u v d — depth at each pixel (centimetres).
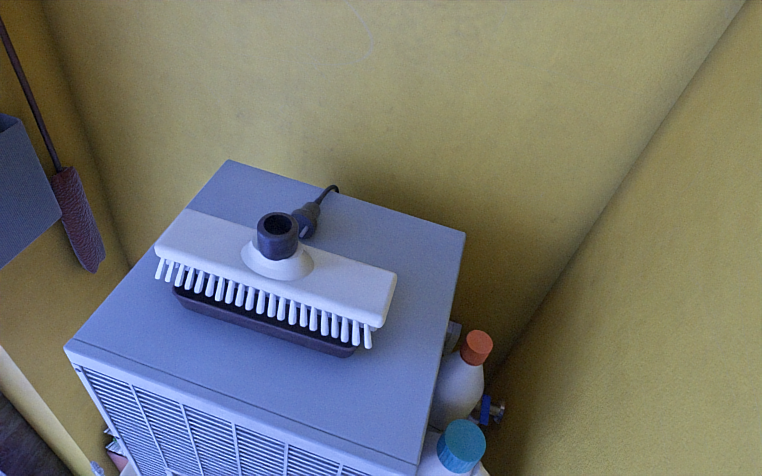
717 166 45.4
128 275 52.6
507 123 66.5
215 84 76.5
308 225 58.1
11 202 75.4
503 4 56.7
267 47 69.5
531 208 74.6
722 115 47.3
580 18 55.4
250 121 79.4
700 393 38.0
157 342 47.6
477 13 58.2
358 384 47.5
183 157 89.6
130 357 46.2
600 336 58.7
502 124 66.8
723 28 52.2
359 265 47.7
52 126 85.0
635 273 54.8
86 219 95.7
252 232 48.8
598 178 67.9
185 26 71.1
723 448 34.1
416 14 60.4
